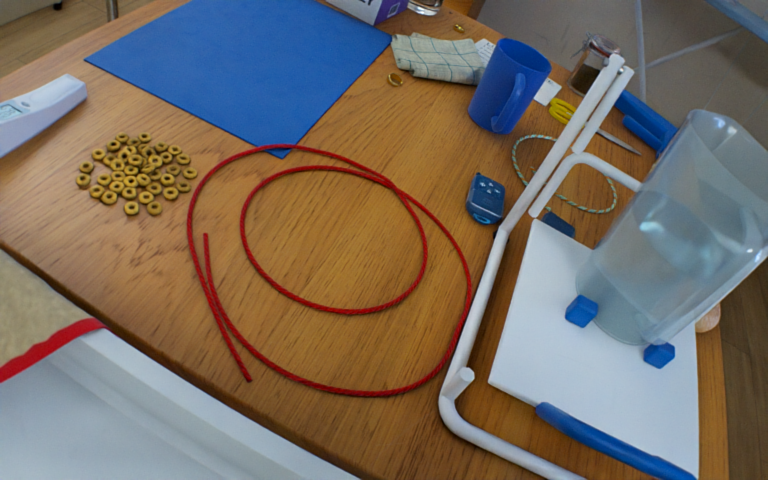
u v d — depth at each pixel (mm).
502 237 531
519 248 547
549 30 2273
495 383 369
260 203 473
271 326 394
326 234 474
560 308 439
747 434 1495
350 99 629
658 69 2187
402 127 624
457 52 771
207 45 611
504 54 618
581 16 2185
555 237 502
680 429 389
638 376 415
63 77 465
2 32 1629
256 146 520
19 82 472
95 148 450
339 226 486
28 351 228
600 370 406
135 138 469
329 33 722
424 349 425
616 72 412
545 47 2325
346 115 605
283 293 416
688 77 2153
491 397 414
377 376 395
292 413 353
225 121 529
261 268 421
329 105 604
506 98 645
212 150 498
